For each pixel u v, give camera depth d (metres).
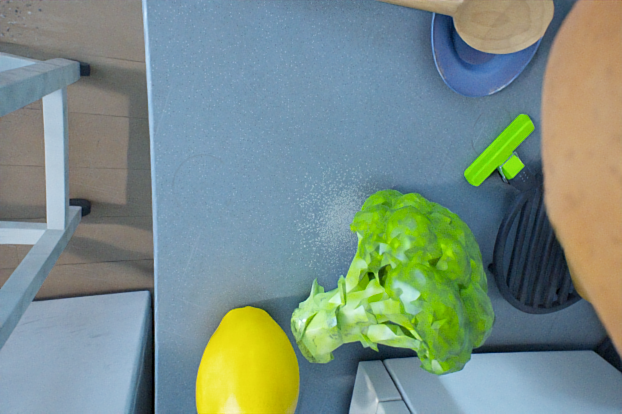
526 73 0.377
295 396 0.318
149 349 1.265
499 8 0.316
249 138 0.318
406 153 0.368
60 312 1.143
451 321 0.252
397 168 0.370
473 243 0.297
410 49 0.335
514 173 0.388
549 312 0.475
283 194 0.344
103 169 1.153
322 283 0.389
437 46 0.327
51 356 1.004
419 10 0.326
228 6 0.283
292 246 0.364
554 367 0.476
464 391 0.410
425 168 0.380
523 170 0.386
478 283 0.288
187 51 0.285
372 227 0.299
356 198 0.368
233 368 0.297
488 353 0.474
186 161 0.310
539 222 0.423
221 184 0.324
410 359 0.435
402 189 0.380
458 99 0.365
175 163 0.308
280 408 0.294
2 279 1.177
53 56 1.035
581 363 0.495
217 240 0.340
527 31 0.329
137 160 1.171
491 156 0.389
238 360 0.300
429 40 0.337
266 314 0.359
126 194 1.194
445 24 0.323
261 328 0.323
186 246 0.333
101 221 1.199
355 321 0.324
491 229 0.431
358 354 0.435
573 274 0.424
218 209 0.331
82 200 1.151
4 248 1.151
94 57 1.059
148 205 1.223
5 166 1.086
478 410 0.391
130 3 1.043
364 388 0.402
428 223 0.279
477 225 0.424
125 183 1.183
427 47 0.339
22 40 1.009
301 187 0.347
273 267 0.366
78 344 1.044
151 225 1.247
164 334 0.355
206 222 0.331
